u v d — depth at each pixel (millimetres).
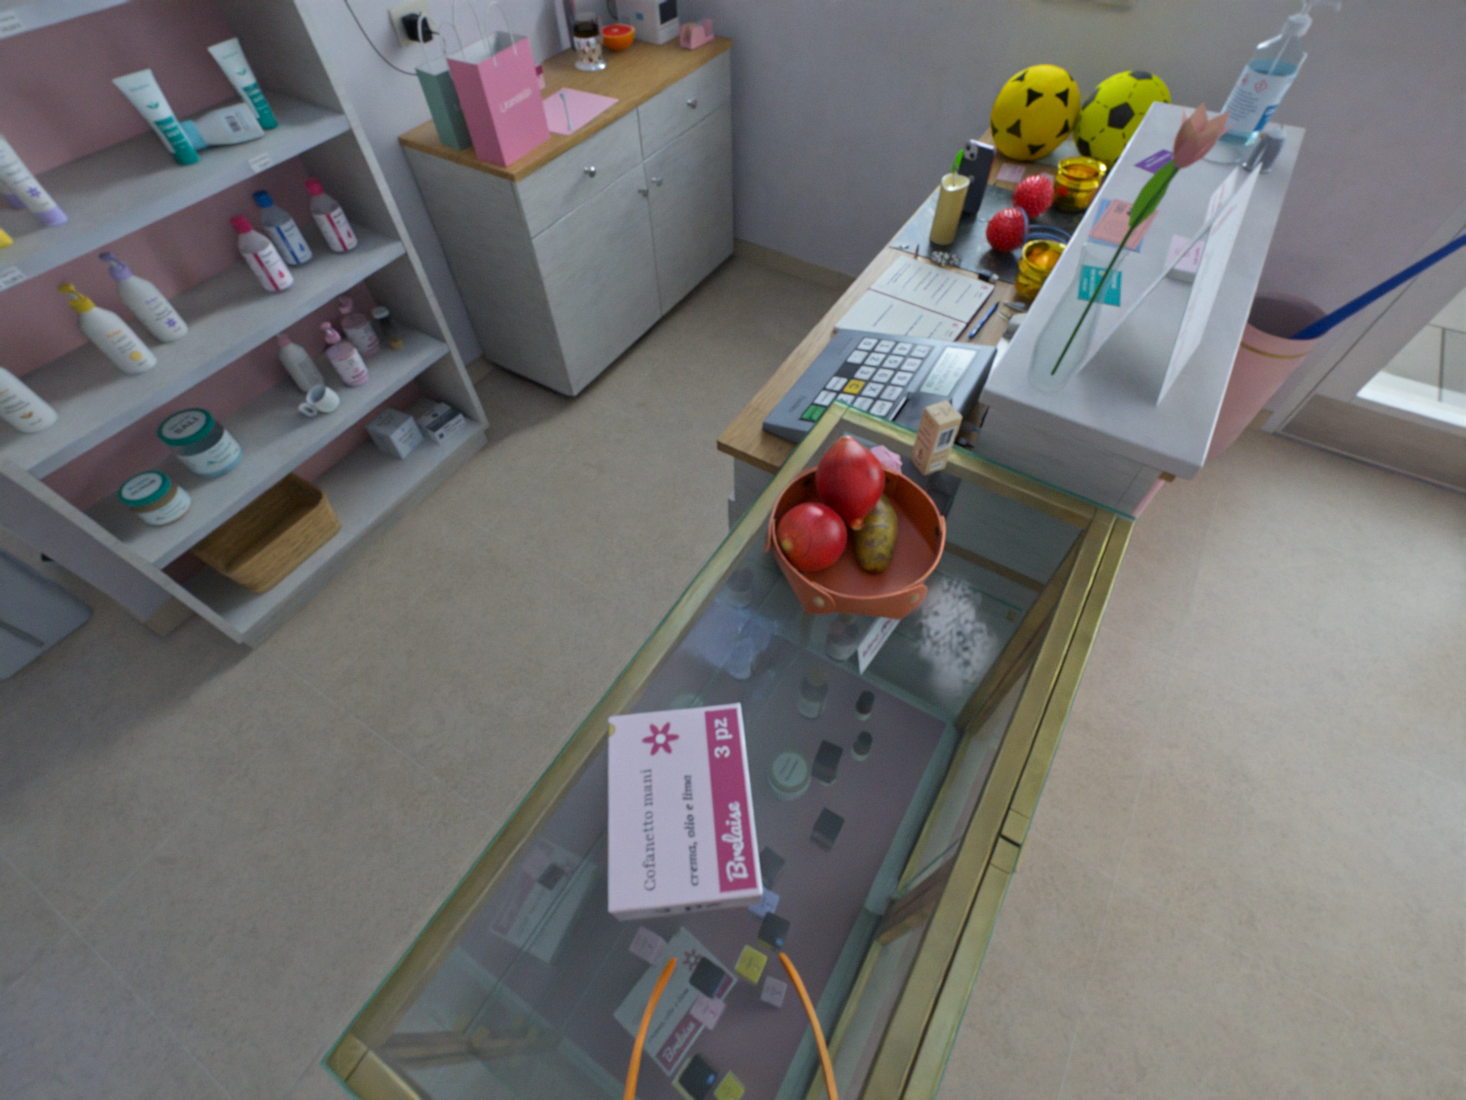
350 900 1445
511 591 1889
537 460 2174
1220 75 1657
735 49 2227
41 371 1366
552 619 1835
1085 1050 1276
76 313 1385
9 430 1269
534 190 1734
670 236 2324
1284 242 1821
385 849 1503
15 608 1705
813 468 744
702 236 2494
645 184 2095
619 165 1960
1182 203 1040
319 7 1527
